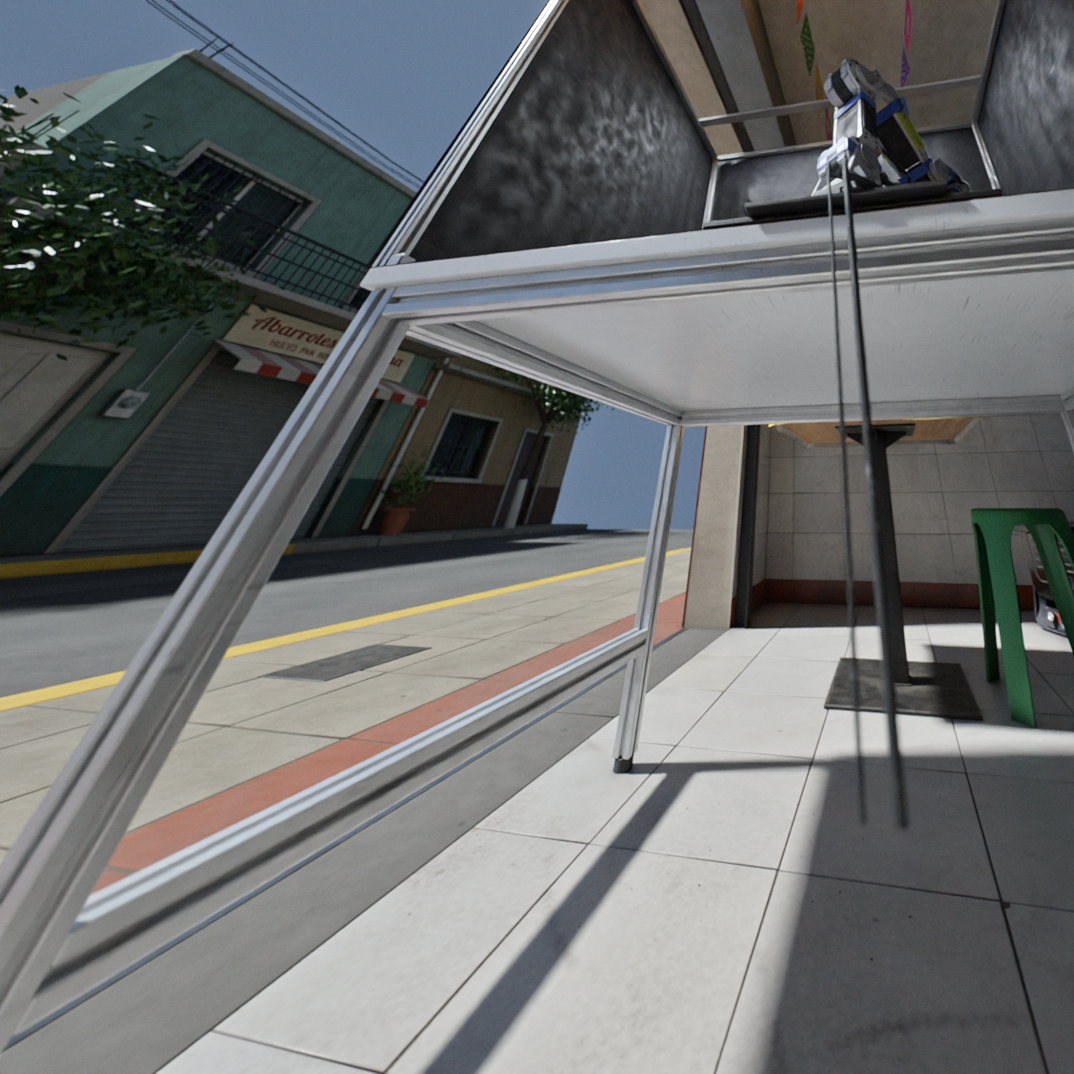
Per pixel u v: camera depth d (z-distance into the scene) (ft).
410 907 1.837
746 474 7.153
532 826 2.296
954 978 1.552
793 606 7.162
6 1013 0.852
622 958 1.627
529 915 1.799
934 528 7.628
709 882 1.950
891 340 2.291
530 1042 1.375
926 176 2.565
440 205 2.074
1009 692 3.483
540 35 2.791
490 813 2.401
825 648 5.082
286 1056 1.342
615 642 2.869
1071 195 1.307
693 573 6.339
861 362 0.939
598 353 2.465
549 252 1.595
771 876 1.979
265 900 1.873
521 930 1.736
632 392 3.237
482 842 2.188
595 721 3.406
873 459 0.831
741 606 6.178
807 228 1.429
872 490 0.799
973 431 8.368
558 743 3.095
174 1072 1.305
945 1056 1.333
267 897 1.888
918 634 5.602
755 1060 1.326
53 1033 1.404
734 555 6.364
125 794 1.005
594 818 2.352
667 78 4.857
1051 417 8.244
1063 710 3.541
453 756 1.723
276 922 1.774
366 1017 1.443
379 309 1.641
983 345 2.372
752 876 1.980
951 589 7.123
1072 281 1.688
